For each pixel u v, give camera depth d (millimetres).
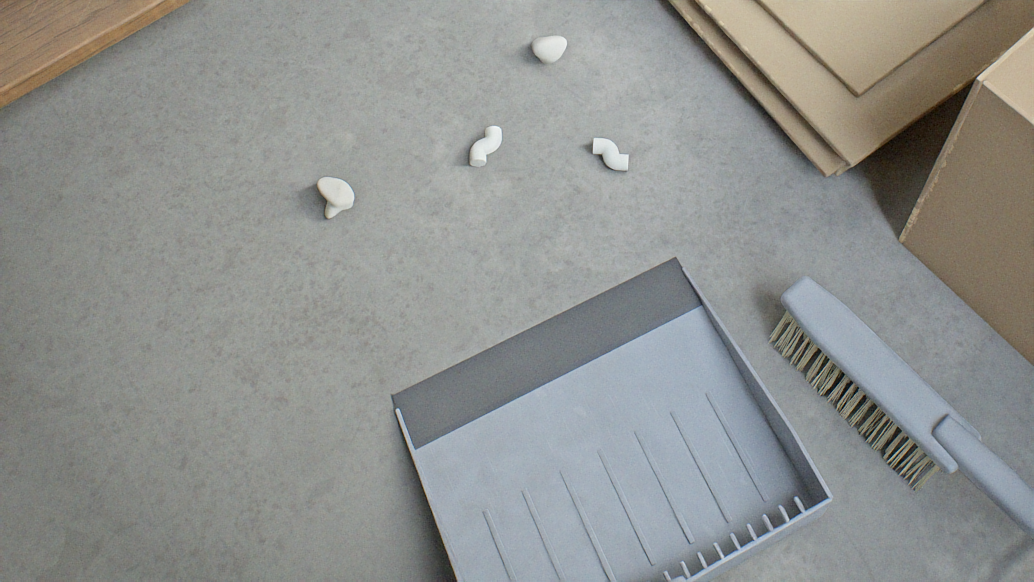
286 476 815
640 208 932
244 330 877
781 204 933
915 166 952
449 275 901
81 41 893
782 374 854
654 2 1050
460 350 866
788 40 957
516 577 773
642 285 892
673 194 939
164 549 788
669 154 960
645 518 794
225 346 870
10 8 912
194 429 834
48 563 784
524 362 856
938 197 826
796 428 831
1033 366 855
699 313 877
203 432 833
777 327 857
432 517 799
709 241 915
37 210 936
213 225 927
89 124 982
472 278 899
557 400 840
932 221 852
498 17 1042
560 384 846
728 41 986
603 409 836
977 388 846
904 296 887
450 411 834
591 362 856
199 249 915
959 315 878
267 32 1035
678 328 870
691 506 798
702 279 897
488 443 823
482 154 948
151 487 812
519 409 836
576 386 846
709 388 844
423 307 886
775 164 954
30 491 811
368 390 850
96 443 829
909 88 929
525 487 806
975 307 874
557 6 1049
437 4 1051
